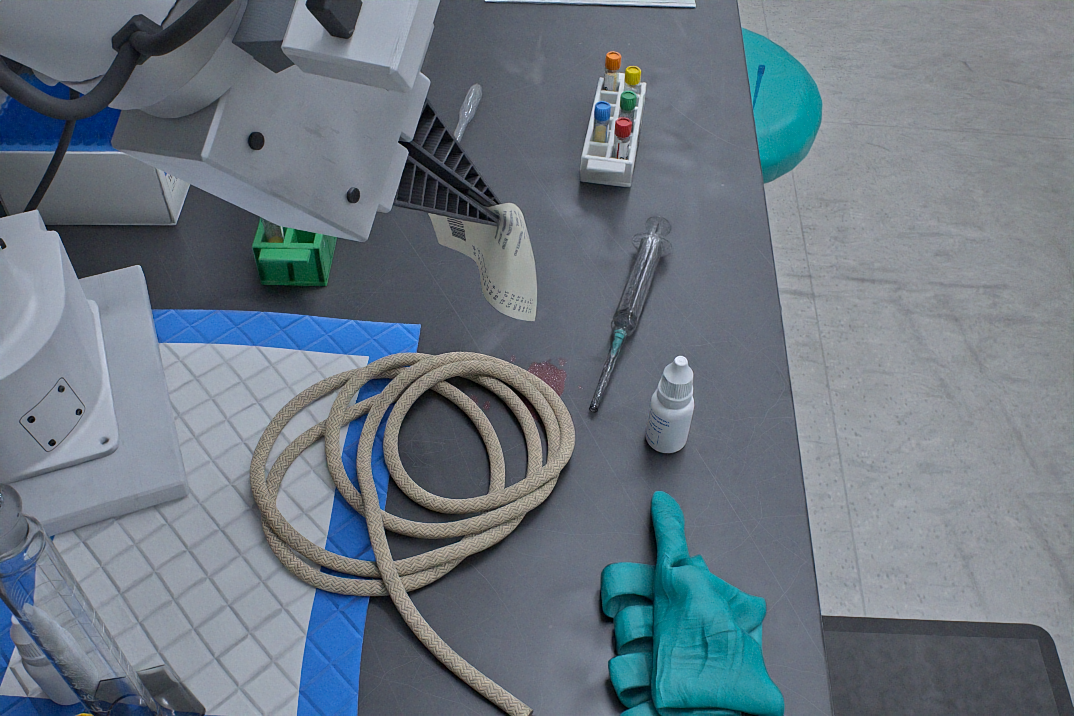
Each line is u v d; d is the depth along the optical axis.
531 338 0.664
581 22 0.927
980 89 2.497
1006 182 2.251
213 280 0.692
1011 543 1.624
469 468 0.594
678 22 0.932
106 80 0.269
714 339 0.667
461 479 0.588
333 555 0.540
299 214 0.371
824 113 2.406
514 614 0.532
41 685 0.471
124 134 0.338
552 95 0.848
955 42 2.642
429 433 0.610
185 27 0.244
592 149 0.769
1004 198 2.213
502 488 0.577
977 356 1.896
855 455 1.735
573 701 0.502
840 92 2.467
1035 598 1.558
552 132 0.813
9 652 0.507
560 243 0.725
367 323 0.665
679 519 0.550
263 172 0.340
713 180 0.778
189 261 0.704
